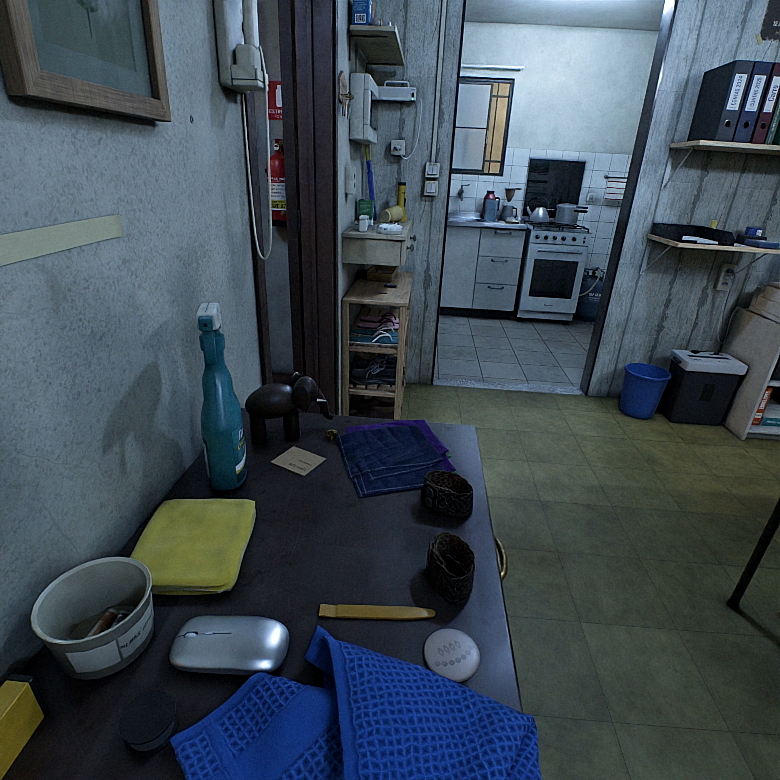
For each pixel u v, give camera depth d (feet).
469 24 12.872
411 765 1.163
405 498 2.286
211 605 1.677
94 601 1.594
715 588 5.194
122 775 1.186
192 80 2.205
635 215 8.276
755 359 8.119
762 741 3.726
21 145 1.304
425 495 2.222
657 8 10.953
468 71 13.344
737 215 8.139
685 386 8.481
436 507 2.192
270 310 9.540
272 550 1.935
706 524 6.191
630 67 12.990
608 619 4.775
